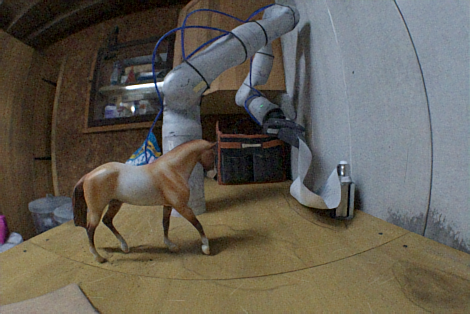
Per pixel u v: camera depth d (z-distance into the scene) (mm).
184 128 366
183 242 250
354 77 342
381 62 255
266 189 635
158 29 1309
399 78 222
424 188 187
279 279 162
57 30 1083
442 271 91
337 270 162
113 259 174
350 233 245
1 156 510
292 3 601
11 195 588
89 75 1227
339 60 386
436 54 139
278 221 333
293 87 716
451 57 116
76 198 165
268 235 275
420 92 186
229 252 225
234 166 713
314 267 176
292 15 467
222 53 387
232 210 413
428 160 182
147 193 183
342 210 304
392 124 253
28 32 755
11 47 416
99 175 161
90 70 1227
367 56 289
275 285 153
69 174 1199
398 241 184
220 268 187
